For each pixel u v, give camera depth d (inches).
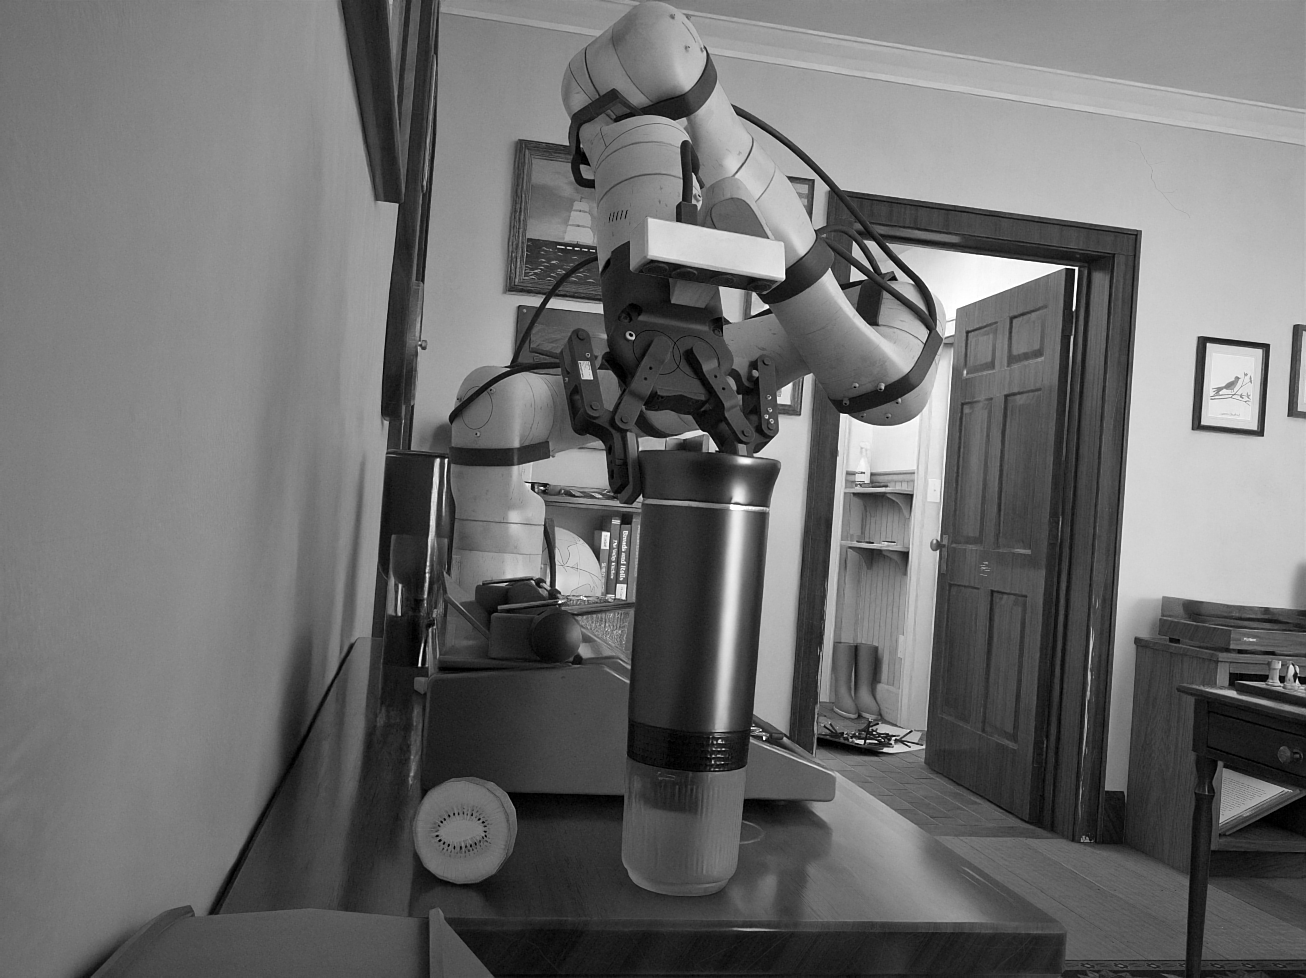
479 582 46.05
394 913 22.57
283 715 33.09
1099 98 154.77
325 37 30.15
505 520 46.13
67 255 11.13
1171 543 157.55
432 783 30.96
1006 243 153.76
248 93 19.90
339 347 41.68
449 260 139.49
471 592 46.14
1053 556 163.16
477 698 31.20
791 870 27.36
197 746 20.04
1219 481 159.01
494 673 31.32
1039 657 162.65
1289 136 160.91
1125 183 156.66
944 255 235.17
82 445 12.09
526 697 31.45
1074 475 160.28
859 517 265.31
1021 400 174.11
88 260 11.79
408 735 39.52
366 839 27.26
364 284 51.83
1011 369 177.51
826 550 147.52
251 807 27.76
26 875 11.39
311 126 28.75
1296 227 161.62
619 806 32.11
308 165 28.78
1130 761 155.53
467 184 139.97
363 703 44.90
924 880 27.37
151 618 15.83
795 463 147.53
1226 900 133.09
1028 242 153.32
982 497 184.23
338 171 36.28
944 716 191.31
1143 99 155.41
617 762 31.91
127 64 12.61
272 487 26.93
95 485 12.68
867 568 260.18
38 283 10.40
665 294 27.68
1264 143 160.76
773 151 147.30
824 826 31.64
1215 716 89.36
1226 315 159.42
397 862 25.73
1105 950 113.42
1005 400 179.19
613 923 23.13
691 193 26.92
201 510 18.72
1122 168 156.59
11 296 9.78
